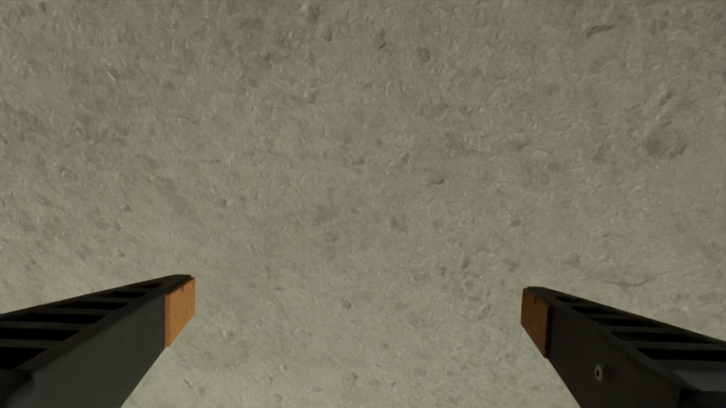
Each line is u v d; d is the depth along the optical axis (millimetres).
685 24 207
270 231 300
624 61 218
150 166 300
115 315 109
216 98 271
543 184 249
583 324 116
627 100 224
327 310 316
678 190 236
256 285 320
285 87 259
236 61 259
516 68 229
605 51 218
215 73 265
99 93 286
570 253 262
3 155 323
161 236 321
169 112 281
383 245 286
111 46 272
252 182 288
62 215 333
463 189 260
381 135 258
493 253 272
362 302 306
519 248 267
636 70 218
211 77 266
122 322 108
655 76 218
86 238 337
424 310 298
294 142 271
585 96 228
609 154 236
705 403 78
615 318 122
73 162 312
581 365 116
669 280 255
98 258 343
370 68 245
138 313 116
